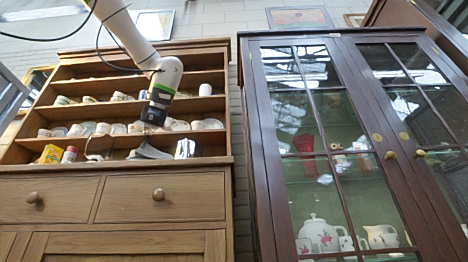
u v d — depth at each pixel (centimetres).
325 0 217.5
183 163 66.9
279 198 54.6
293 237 49.4
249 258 92.2
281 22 189.6
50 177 68.6
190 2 226.3
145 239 56.8
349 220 50.8
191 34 190.7
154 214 60.4
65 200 63.6
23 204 63.4
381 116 67.5
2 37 209.7
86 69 159.3
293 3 215.6
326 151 61.6
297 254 47.8
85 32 203.9
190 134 110.7
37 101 127.1
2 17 235.4
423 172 56.3
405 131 63.9
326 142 63.2
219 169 67.4
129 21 74.2
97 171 68.7
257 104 72.5
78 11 229.8
